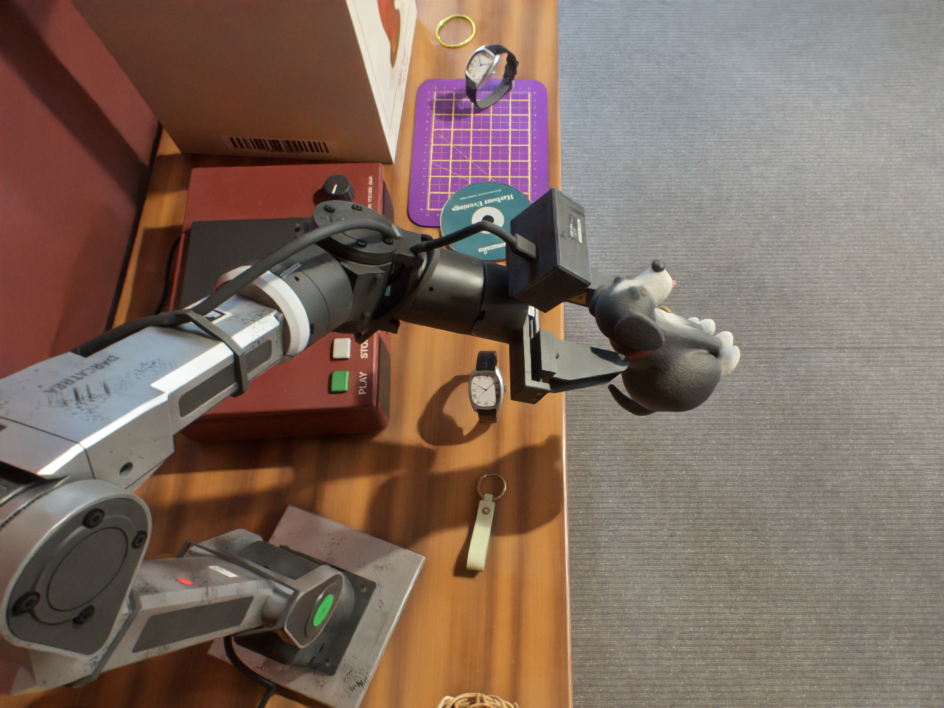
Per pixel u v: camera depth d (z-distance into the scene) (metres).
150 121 0.902
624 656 1.370
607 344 1.637
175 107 0.809
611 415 1.567
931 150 1.872
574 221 0.455
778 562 1.445
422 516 0.704
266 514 0.703
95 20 0.715
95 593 0.280
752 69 1.979
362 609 0.654
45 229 0.714
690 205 1.795
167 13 0.698
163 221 0.839
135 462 0.301
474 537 0.684
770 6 2.075
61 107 0.746
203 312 0.342
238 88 0.777
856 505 1.494
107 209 0.811
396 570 0.672
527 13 0.982
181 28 0.712
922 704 1.346
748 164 1.848
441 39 0.961
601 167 1.840
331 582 0.537
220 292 0.343
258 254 0.710
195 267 0.703
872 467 1.527
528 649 0.656
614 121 1.900
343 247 0.427
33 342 0.695
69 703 0.637
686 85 1.953
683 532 1.466
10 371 0.667
